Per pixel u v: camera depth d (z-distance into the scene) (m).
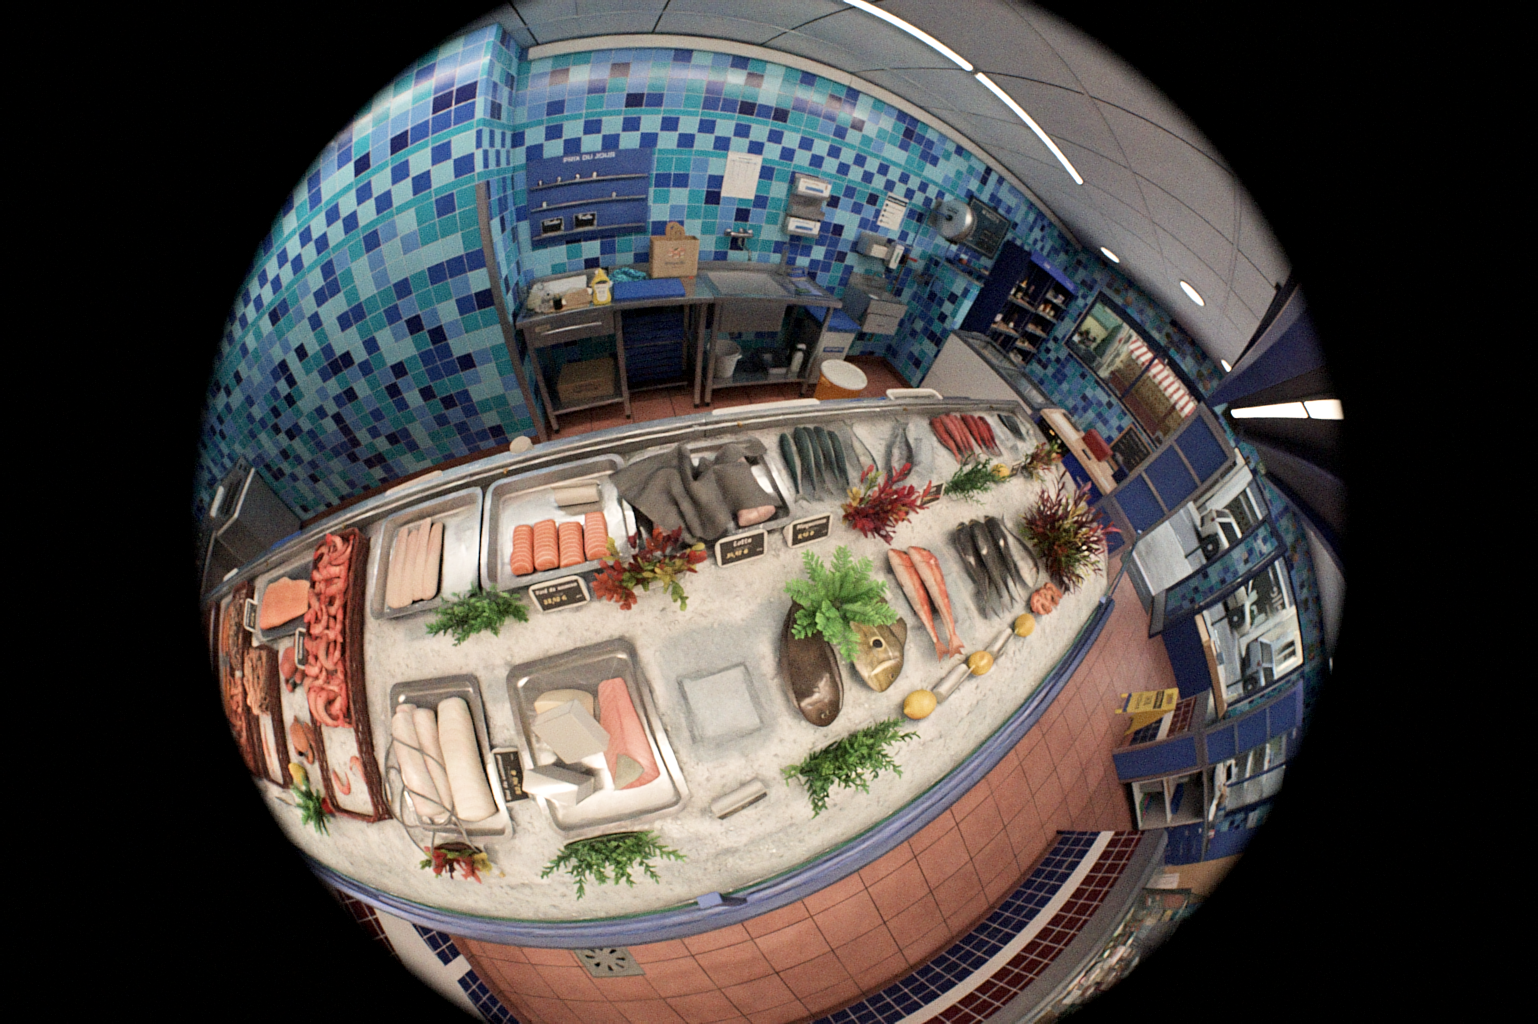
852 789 0.500
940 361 2.669
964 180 1.600
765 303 1.834
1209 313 0.676
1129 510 1.391
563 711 0.398
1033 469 1.035
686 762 0.465
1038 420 1.993
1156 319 1.773
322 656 0.227
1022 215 1.914
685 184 1.352
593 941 0.240
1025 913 0.580
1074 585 0.773
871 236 2.021
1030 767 1.360
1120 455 2.831
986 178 1.567
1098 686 1.733
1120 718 1.583
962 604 0.722
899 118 1.121
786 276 2.085
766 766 0.487
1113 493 1.482
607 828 0.359
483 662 0.458
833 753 0.462
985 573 0.757
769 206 1.645
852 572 0.599
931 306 2.529
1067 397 3.375
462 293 0.936
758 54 0.632
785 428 0.885
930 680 0.628
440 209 0.546
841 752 0.462
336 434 0.877
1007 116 0.605
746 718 0.515
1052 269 2.220
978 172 1.518
